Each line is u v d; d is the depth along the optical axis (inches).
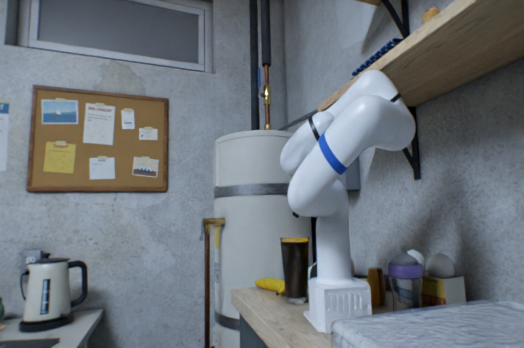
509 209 26.20
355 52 47.81
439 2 33.22
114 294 57.44
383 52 27.52
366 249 44.54
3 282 51.82
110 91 61.00
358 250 46.35
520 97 25.51
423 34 22.07
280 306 32.37
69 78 58.66
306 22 64.67
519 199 25.48
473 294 29.13
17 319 51.01
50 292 46.18
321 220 28.14
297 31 69.04
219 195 52.27
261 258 47.75
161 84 64.69
